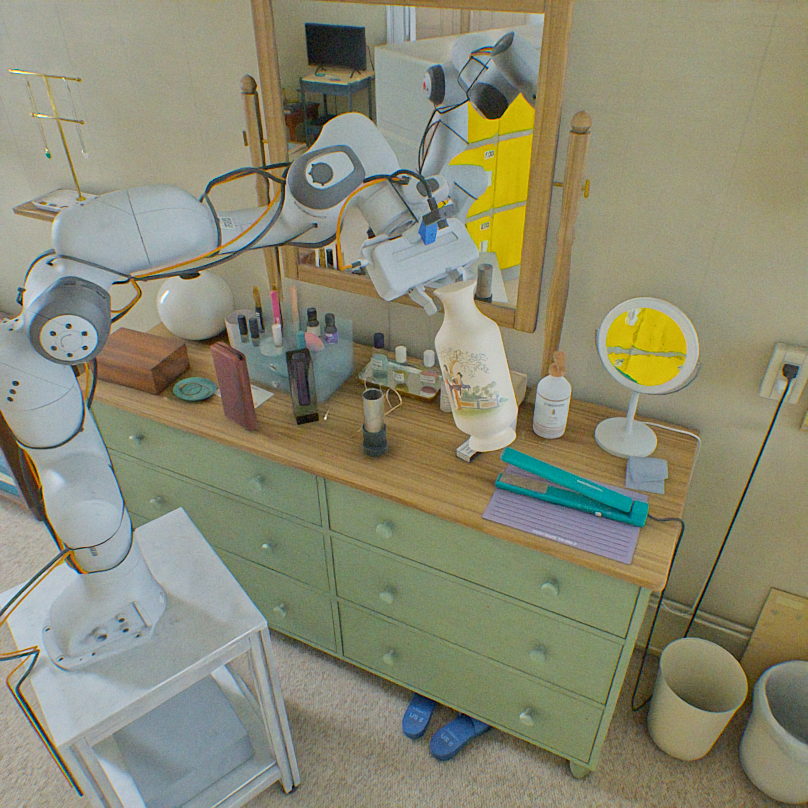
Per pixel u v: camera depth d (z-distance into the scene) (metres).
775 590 1.711
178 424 1.584
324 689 1.939
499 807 1.688
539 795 1.709
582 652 1.427
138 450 1.762
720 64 1.172
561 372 1.395
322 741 1.822
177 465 1.720
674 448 1.491
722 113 1.210
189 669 1.254
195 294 1.757
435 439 1.523
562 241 1.372
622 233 1.401
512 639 1.507
